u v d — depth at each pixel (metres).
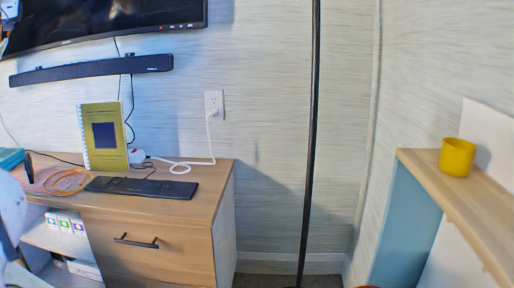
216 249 0.802
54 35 0.919
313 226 1.193
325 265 1.241
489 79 0.344
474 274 0.316
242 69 1.013
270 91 1.031
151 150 1.136
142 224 0.754
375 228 0.900
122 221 0.758
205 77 1.030
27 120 1.141
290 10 0.934
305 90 1.020
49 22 0.902
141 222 0.752
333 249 1.226
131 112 1.039
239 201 1.178
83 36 0.919
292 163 1.110
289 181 1.135
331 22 0.936
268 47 0.982
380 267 0.484
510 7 0.259
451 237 0.404
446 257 0.408
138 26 0.900
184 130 1.099
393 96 0.786
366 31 0.934
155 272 0.811
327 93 1.017
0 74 1.073
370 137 1.012
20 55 0.953
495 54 0.320
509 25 0.272
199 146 1.115
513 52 0.275
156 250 0.780
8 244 0.221
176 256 0.780
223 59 1.006
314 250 1.233
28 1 0.871
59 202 0.757
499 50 0.308
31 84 1.007
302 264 0.958
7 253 0.219
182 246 0.766
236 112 1.063
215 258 0.794
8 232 0.235
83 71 0.971
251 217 1.198
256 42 0.979
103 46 1.012
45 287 0.532
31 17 0.895
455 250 0.384
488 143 0.323
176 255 0.779
